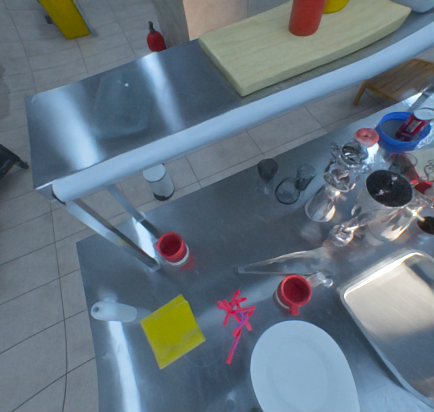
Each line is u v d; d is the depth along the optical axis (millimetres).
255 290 811
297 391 643
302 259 844
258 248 876
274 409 621
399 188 597
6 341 1646
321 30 460
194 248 898
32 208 2121
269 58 435
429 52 2537
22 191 2220
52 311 1694
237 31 485
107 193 2120
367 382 678
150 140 398
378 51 450
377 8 464
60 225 2013
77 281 1778
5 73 3075
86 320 1645
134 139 402
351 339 721
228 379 703
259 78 411
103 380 732
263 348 683
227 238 904
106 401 710
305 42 448
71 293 1740
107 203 2071
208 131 403
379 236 841
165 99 442
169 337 763
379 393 670
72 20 3253
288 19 488
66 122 439
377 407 661
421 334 719
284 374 662
